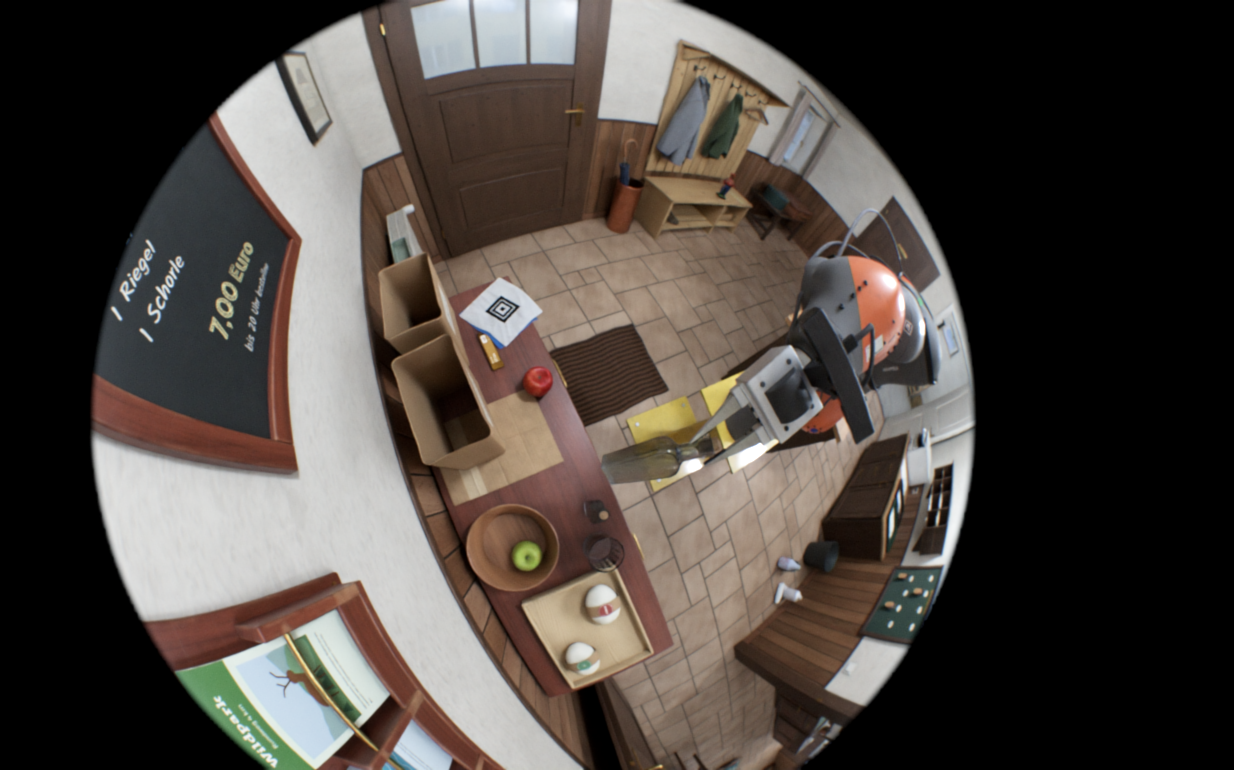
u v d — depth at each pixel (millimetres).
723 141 963
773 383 210
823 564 1027
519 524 648
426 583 404
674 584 1323
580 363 1617
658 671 1168
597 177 1494
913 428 808
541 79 640
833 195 986
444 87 563
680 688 1107
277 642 83
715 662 1144
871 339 94
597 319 1693
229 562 96
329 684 96
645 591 607
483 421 706
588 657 517
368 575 275
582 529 650
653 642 566
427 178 1099
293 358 281
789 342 231
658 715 1042
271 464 179
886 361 210
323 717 63
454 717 214
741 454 827
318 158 362
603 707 604
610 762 465
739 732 784
